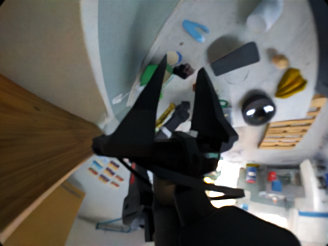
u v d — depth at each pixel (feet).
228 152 5.340
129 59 0.696
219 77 0.675
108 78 0.709
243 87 0.542
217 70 0.514
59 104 0.277
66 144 0.205
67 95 0.320
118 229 1.196
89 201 1.169
